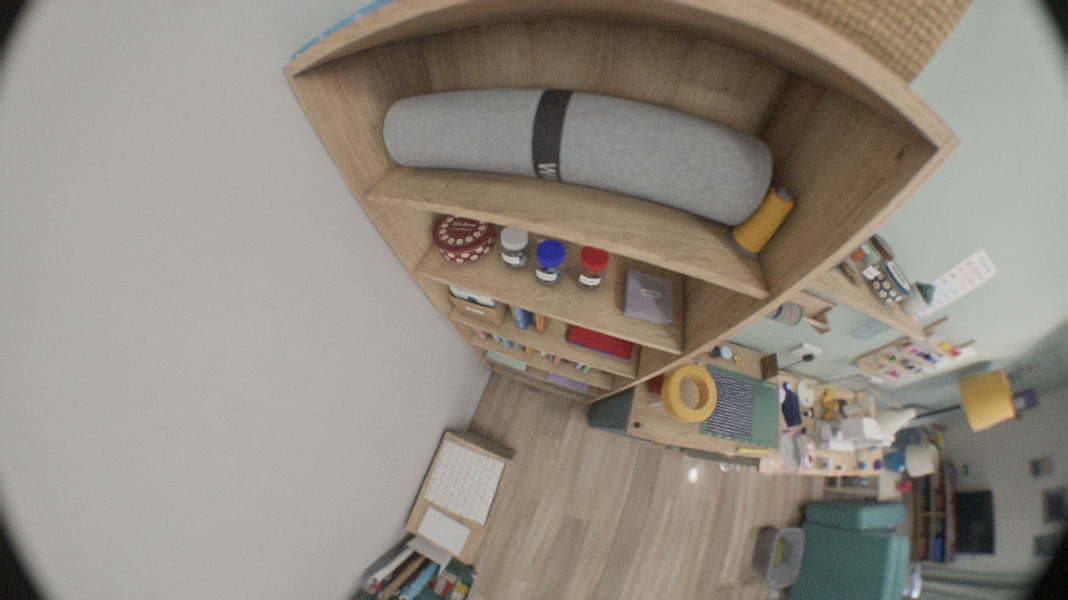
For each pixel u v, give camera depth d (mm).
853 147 105
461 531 788
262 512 205
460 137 290
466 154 312
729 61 213
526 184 355
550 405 1547
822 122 141
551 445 1393
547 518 1118
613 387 947
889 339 393
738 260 265
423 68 371
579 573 891
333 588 327
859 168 102
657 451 1315
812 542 552
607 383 977
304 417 341
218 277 174
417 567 651
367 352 519
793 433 690
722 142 206
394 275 562
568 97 244
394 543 724
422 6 106
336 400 430
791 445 650
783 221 223
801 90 164
